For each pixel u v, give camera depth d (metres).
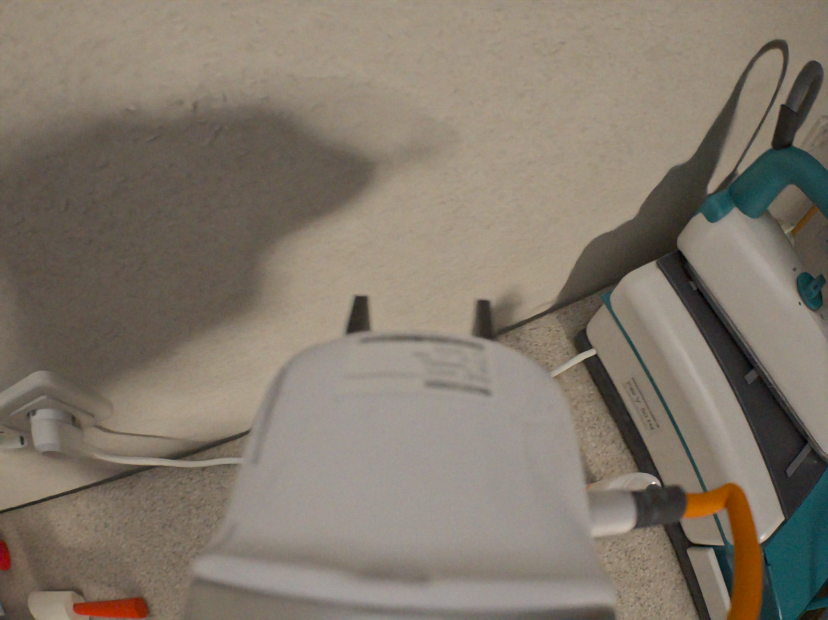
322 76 0.120
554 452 0.067
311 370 0.077
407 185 0.187
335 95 0.130
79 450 0.203
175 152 0.119
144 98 0.096
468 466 0.059
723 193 0.238
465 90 0.149
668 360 0.265
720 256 0.240
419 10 0.110
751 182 0.212
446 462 0.059
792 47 0.161
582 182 0.242
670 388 0.270
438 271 0.271
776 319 0.210
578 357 0.362
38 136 0.081
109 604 0.268
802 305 0.196
